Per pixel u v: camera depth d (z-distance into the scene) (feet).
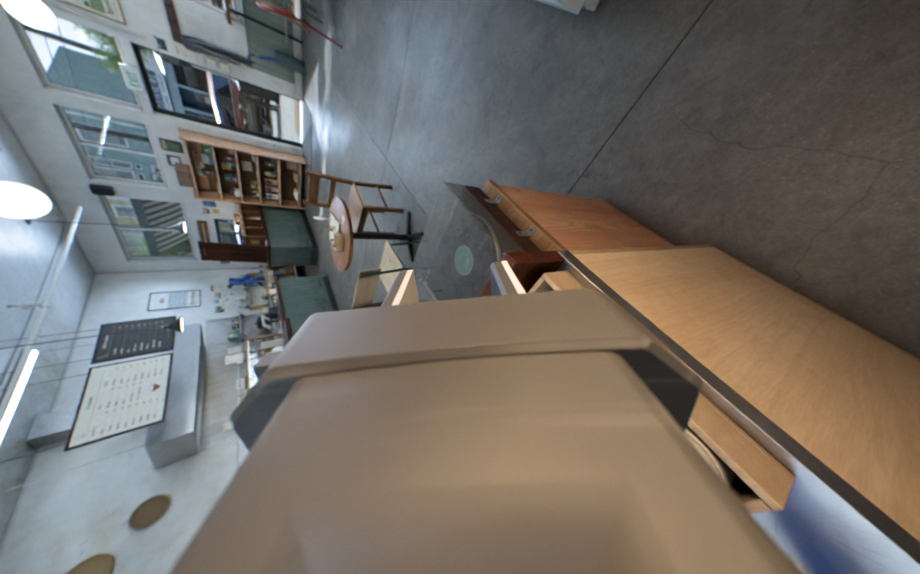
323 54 15.601
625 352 0.221
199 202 22.263
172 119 18.793
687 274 2.465
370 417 0.190
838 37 3.009
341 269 8.384
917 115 2.753
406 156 9.567
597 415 0.177
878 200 2.877
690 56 3.734
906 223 2.797
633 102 4.174
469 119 6.879
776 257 3.283
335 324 0.272
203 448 17.949
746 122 3.398
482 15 6.366
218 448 18.140
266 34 17.952
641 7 4.114
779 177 3.244
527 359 0.218
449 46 7.308
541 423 0.175
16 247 15.941
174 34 16.713
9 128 17.007
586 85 4.663
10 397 12.554
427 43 8.053
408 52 8.882
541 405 0.185
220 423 18.914
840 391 1.797
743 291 2.627
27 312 16.158
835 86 3.014
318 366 0.230
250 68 18.569
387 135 10.590
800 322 2.498
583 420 0.175
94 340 20.125
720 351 1.641
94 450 16.843
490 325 0.245
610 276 1.874
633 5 4.184
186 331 19.334
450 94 7.403
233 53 17.742
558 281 1.664
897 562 1.099
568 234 2.781
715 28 3.582
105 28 15.962
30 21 10.430
